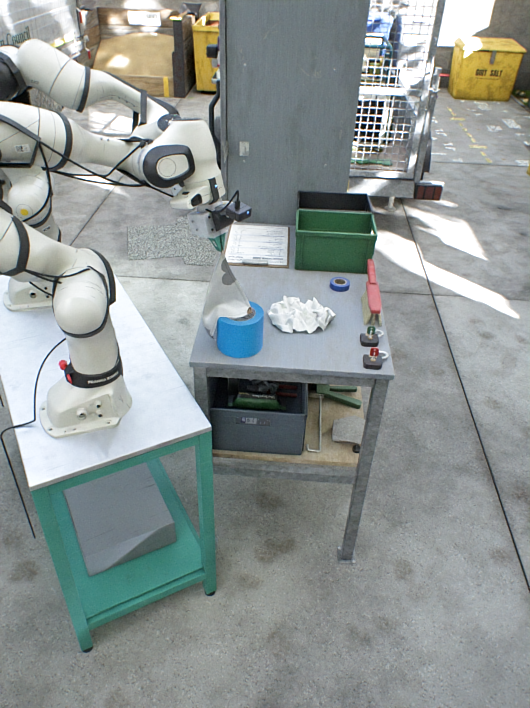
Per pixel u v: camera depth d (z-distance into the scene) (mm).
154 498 1828
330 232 1797
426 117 3533
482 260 3770
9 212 1162
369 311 1631
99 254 1306
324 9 1747
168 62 7453
